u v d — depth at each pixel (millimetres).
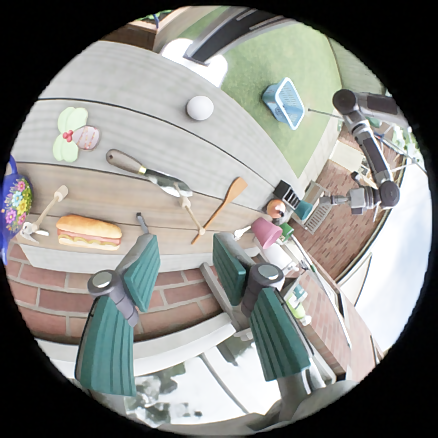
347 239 2053
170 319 294
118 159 137
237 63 489
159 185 213
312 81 707
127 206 209
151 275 58
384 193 106
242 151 260
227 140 226
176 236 333
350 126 147
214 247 81
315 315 550
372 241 1369
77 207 141
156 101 119
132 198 206
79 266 201
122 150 144
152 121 140
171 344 207
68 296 142
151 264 60
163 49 182
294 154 1635
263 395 372
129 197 201
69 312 114
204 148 217
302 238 3100
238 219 430
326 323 497
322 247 2600
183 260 426
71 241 130
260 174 339
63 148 70
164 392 387
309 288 840
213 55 246
